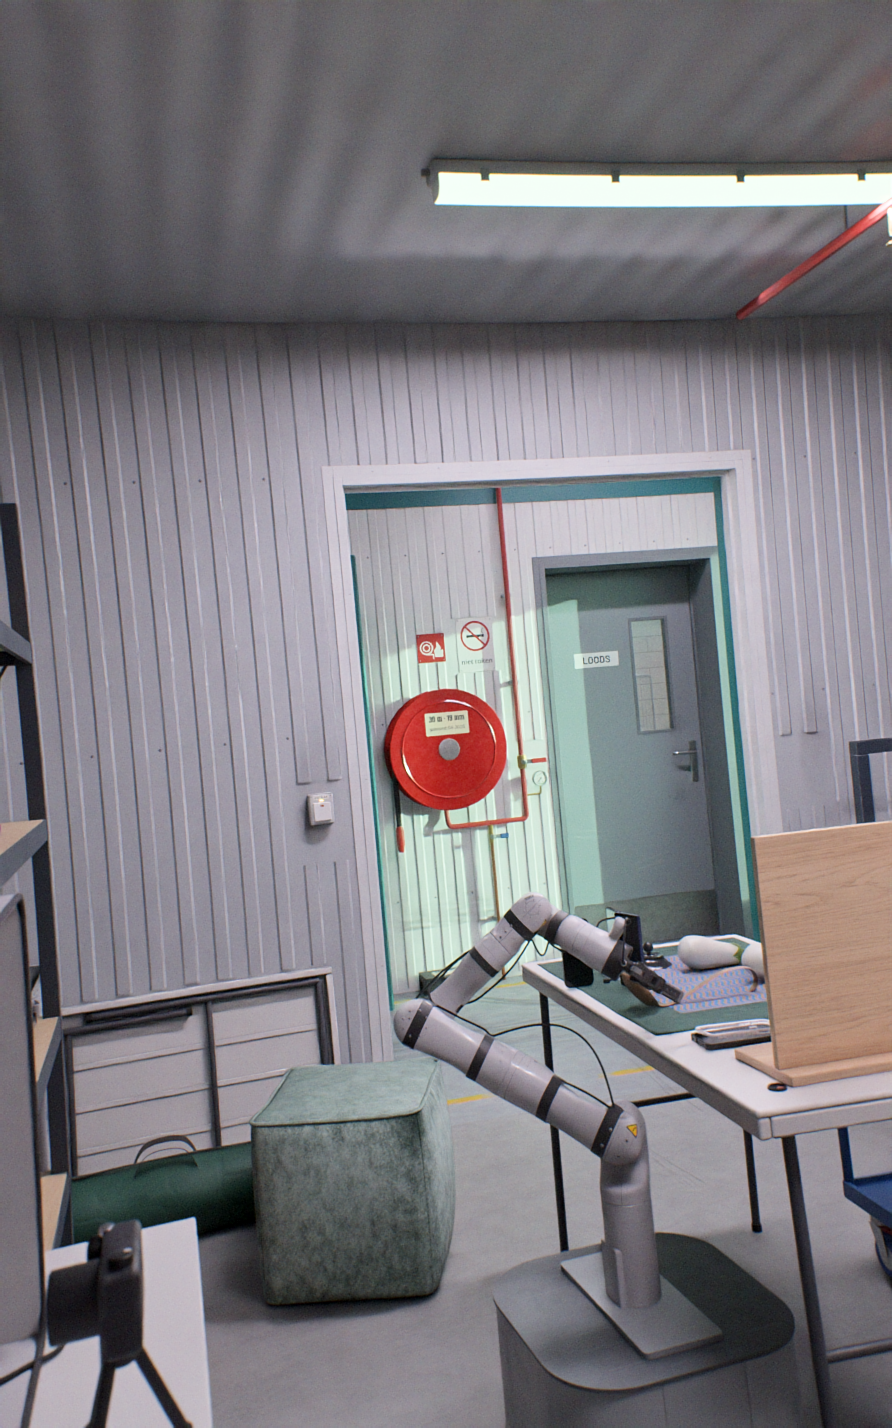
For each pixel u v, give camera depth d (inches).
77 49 93.79
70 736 147.42
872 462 176.67
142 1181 133.88
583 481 167.12
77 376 148.88
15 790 145.97
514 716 244.45
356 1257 115.24
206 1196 133.69
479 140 111.96
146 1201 132.47
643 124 112.31
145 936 149.37
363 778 156.32
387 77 100.26
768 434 172.61
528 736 245.22
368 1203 114.97
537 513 246.50
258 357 154.25
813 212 137.24
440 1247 117.40
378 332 158.27
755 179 122.85
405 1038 90.27
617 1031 95.45
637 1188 87.12
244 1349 111.00
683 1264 93.38
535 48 98.23
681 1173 139.72
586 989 106.72
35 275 135.21
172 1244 59.22
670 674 264.89
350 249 133.78
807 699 173.09
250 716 153.13
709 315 169.13
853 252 151.33
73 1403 46.94
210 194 118.23
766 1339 82.80
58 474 148.02
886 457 176.99
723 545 177.81
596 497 249.77
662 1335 83.24
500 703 243.60
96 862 148.09
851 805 174.70
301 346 155.85
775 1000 79.26
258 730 153.35
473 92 103.72
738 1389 80.83
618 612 262.21
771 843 79.51
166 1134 146.89
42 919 102.39
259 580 153.58
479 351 161.97
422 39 95.50
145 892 149.24
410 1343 108.92
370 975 156.17
